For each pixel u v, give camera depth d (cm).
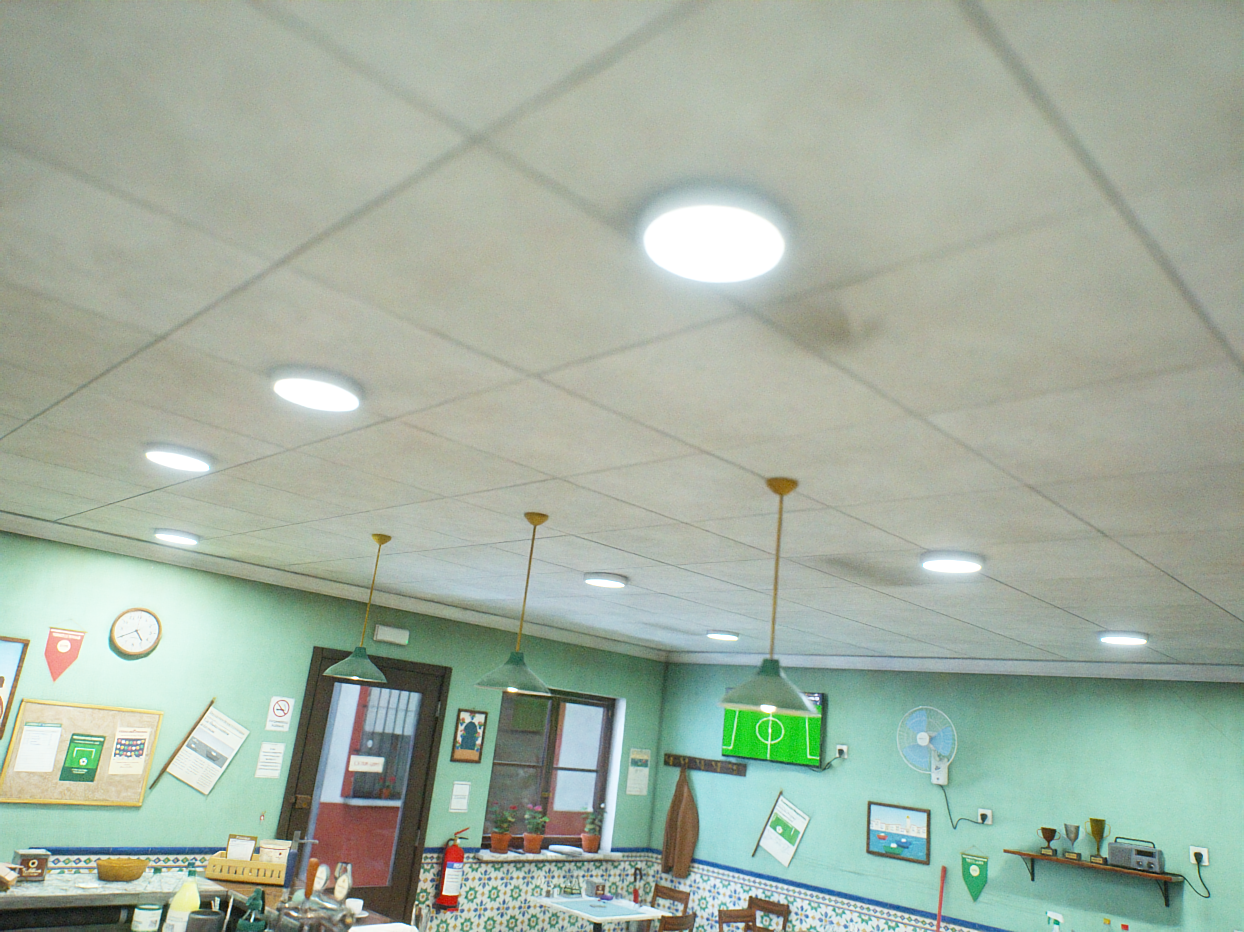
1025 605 405.1
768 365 184.5
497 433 248.5
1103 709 550.4
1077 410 189.0
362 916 358.3
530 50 105.7
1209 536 267.6
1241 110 102.4
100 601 499.3
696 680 776.8
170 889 373.8
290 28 106.7
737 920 615.7
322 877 308.1
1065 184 118.4
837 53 100.9
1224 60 95.8
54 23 110.3
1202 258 131.1
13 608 470.8
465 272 160.4
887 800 629.7
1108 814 533.4
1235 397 174.5
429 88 114.1
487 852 653.6
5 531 472.5
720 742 741.8
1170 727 523.4
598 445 248.7
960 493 254.6
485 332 184.4
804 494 272.7
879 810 631.2
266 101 120.3
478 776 655.2
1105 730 546.5
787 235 133.0
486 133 122.3
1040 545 299.9
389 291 171.1
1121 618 409.5
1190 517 251.7
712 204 126.2
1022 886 555.2
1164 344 157.3
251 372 223.0
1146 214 122.7
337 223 149.0
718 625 592.4
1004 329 158.5
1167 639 450.1
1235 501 234.2
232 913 383.2
